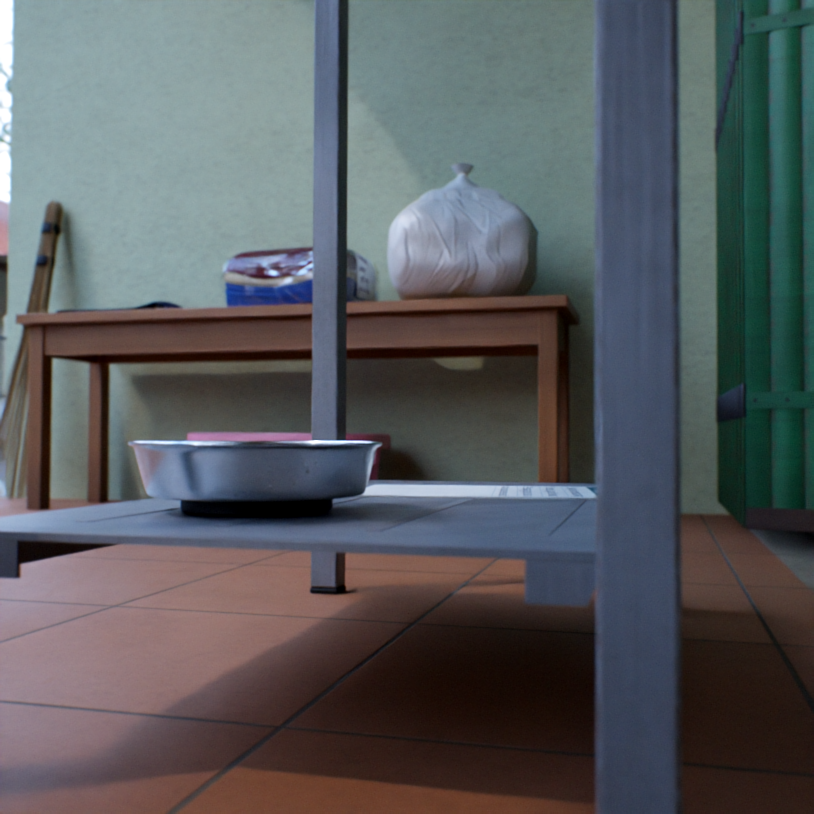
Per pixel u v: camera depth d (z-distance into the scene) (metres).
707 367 1.978
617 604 0.332
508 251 1.784
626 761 0.330
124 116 2.361
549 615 0.852
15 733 0.511
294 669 0.652
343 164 0.985
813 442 1.323
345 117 0.992
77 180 2.391
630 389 0.333
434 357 2.044
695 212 1.993
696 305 1.987
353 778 0.446
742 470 1.363
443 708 0.560
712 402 1.973
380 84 2.186
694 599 0.938
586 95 2.060
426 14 2.161
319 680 0.623
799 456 1.331
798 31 1.348
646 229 0.333
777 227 1.352
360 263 1.933
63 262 2.395
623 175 0.336
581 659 0.685
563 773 0.453
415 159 2.158
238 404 2.257
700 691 0.600
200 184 2.300
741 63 1.378
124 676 0.632
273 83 2.257
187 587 1.001
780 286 1.348
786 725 0.530
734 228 1.489
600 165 0.339
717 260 1.896
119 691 0.595
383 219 2.175
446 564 1.187
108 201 2.366
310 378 2.211
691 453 1.982
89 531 0.437
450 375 2.123
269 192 2.252
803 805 0.415
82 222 2.384
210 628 0.789
